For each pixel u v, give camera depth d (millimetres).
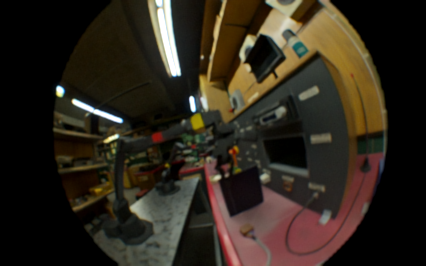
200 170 1413
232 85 1352
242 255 103
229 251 123
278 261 54
